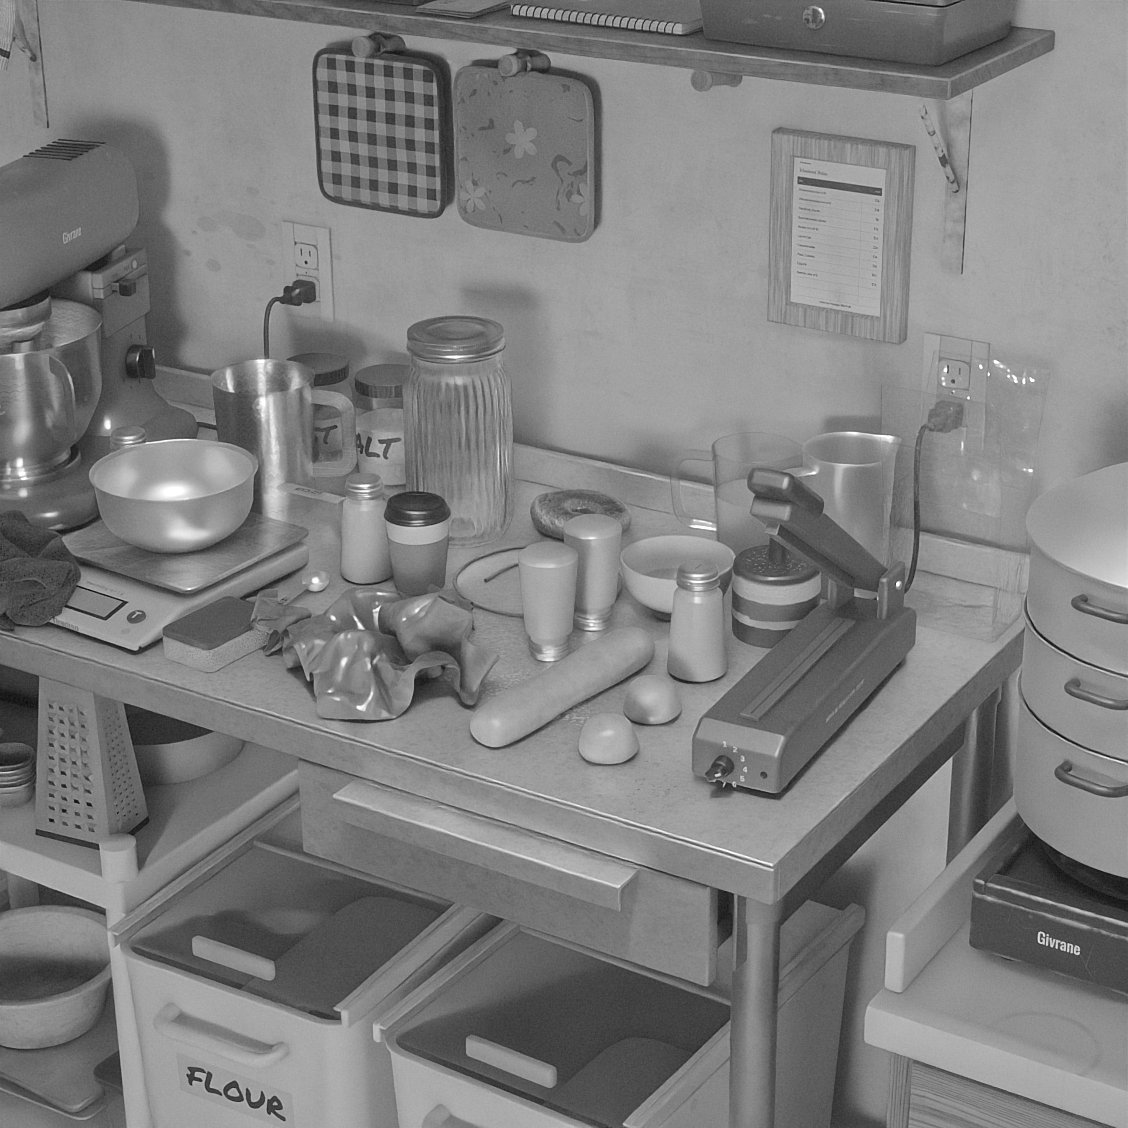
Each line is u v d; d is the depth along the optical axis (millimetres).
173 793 2730
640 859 2029
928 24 2088
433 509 2376
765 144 2453
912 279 2415
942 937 2102
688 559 2436
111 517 2411
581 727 2178
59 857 2603
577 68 2544
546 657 2298
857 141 2379
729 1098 2146
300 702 2230
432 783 2131
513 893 2129
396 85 2624
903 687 2245
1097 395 2349
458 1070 2481
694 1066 2275
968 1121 2043
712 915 2022
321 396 2609
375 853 2206
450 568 2508
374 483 2438
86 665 2329
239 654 2312
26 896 3286
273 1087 2464
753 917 2046
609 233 2593
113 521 2411
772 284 2481
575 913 2096
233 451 2505
